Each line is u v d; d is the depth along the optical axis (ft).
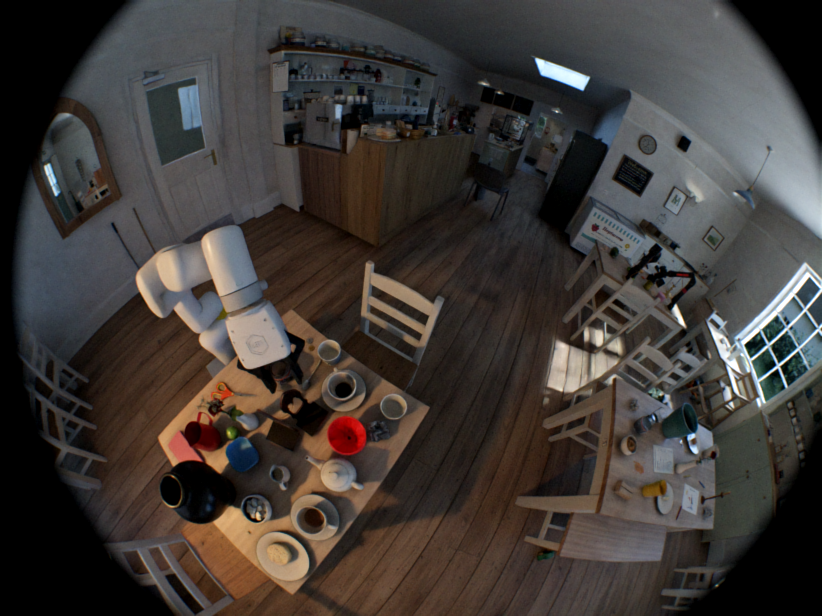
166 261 0.747
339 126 5.921
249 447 1.610
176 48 1.832
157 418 2.551
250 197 7.641
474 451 4.087
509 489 3.529
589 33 3.496
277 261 6.732
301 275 6.535
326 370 2.468
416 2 4.634
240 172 6.640
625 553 1.391
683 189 7.173
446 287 7.332
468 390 5.083
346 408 2.173
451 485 3.528
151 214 4.049
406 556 2.389
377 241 7.939
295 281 6.328
